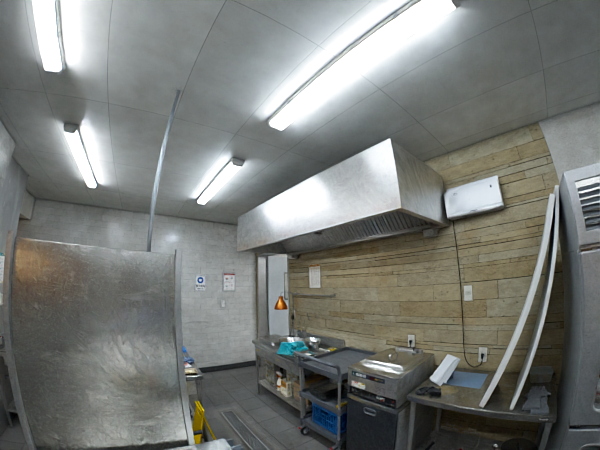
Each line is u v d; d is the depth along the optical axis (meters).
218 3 0.651
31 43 0.461
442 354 1.672
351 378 1.596
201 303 3.663
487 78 0.960
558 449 0.422
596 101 0.776
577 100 0.855
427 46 0.851
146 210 3.239
